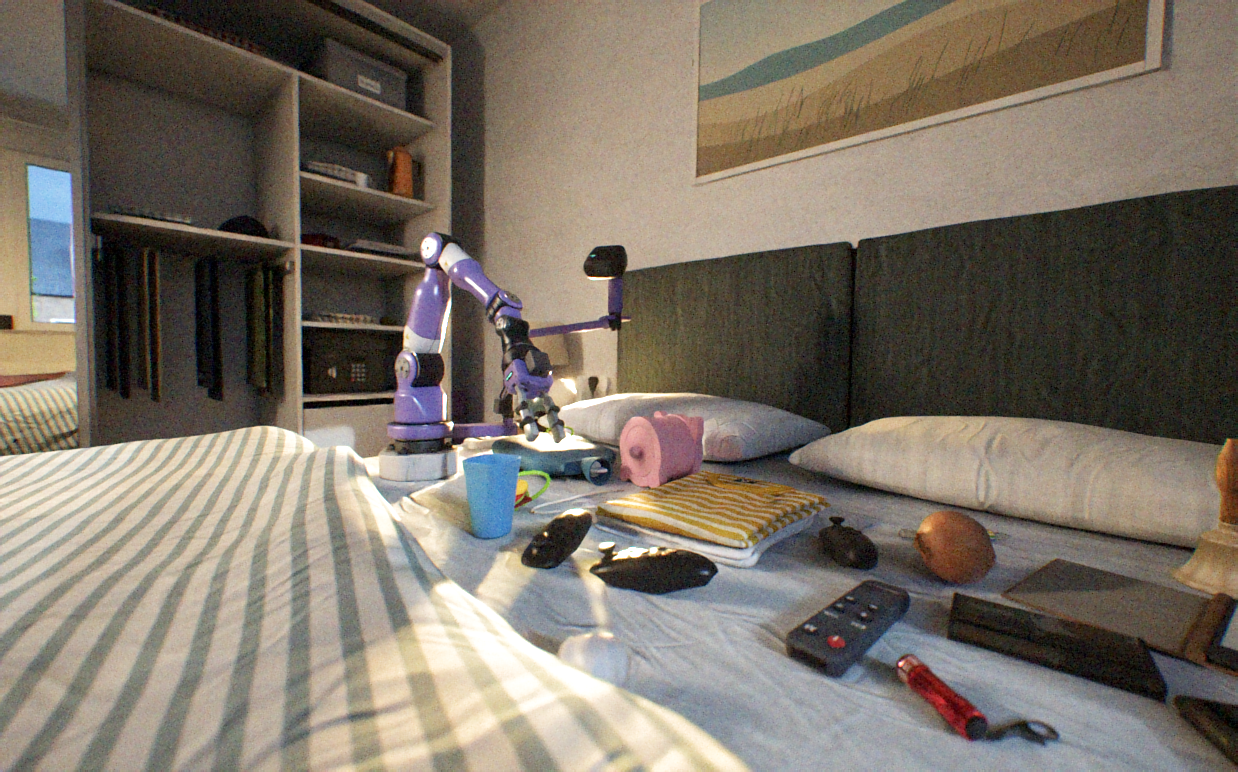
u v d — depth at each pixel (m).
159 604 0.319
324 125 2.332
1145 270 0.948
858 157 1.355
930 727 0.323
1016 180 1.135
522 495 0.729
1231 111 0.926
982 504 0.742
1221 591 0.507
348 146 2.564
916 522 0.728
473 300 2.617
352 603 0.316
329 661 0.264
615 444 1.258
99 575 0.365
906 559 0.594
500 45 2.410
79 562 0.396
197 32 1.691
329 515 0.410
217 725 0.223
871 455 0.846
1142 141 1.003
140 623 0.300
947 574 0.516
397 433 0.932
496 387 2.498
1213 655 0.388
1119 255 0.971
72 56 1.425
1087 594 0.501
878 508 0.792
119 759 0.207
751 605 0.477
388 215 2.470
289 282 1.984
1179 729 0.325
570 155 2.104
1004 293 1.090
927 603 0.487
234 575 0.346
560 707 0.227
